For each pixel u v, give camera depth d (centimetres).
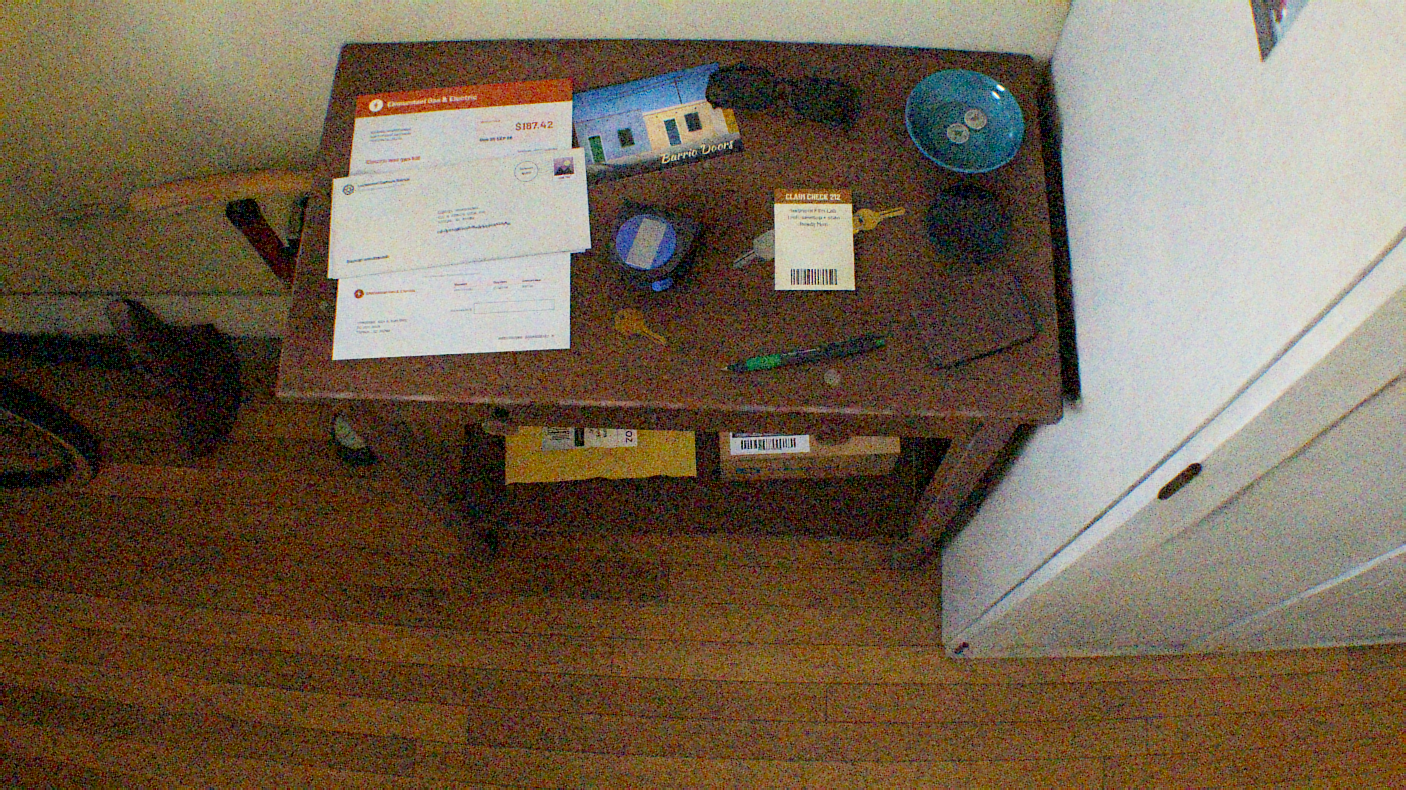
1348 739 166.7
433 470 142.7
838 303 107.0
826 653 175.2
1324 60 55.3
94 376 193.0
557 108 114.2
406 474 138.0
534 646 176.5
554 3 112.4
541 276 108.3
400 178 111.9
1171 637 159.5
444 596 179.3
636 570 180.1
